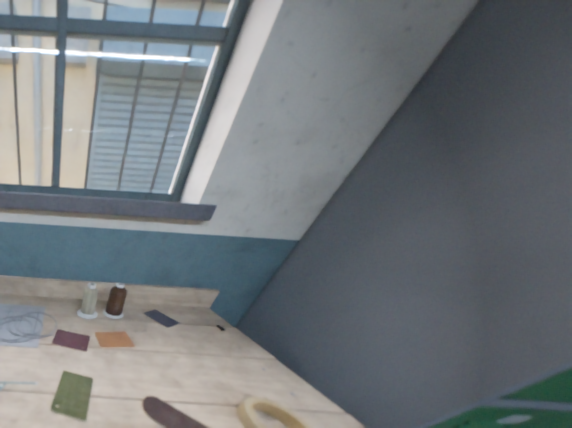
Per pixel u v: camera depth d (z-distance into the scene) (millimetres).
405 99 424
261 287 691
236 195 537
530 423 360
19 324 561
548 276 288
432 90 390
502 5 331
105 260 658
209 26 450
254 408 364
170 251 632
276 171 504
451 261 360
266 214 561
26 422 321
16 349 473
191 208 535
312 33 380
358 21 370
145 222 586
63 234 615
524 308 301
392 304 421
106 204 538
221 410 360
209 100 515
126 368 438
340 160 486
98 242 625
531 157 303
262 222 573
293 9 366
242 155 488
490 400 327
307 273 570
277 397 392
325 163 491
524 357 299
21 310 631
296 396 396
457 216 357
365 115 440
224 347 523
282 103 435
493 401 328
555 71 292
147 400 366
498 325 318
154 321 620
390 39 380
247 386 412
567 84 284
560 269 281
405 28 372
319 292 540
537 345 292
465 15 362
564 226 281
